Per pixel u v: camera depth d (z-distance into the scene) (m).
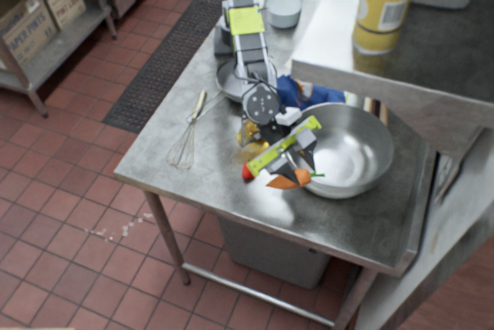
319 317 1.544
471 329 0.737
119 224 2.069
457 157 0.755
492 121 0.550
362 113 1.064
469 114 0.555
